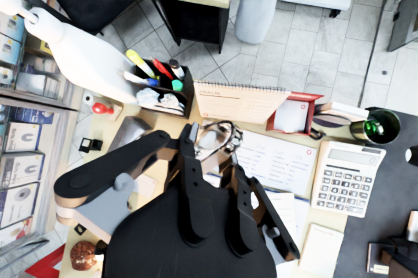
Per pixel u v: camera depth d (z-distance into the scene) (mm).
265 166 363
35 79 952
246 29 975
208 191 75
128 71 289
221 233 61
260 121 357
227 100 283
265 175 363
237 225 62
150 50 1162
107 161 54
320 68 1075
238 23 975
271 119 337
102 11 699
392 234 350
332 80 1069
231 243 59
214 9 1018
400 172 349
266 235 85
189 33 1031
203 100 295
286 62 1091
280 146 360
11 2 142
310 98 310
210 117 375
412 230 338
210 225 52
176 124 385
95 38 219
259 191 105
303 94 295
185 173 67
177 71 268
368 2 1051
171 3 877
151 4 1160
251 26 937
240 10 887
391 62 1042
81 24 711
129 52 249
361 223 355
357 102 1058
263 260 64
